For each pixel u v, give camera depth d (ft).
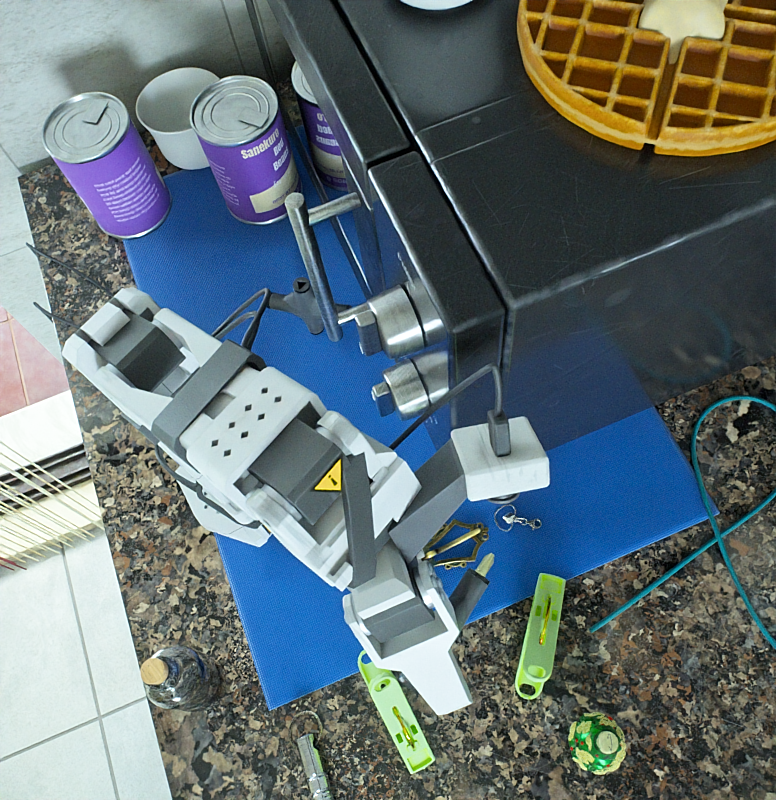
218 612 1.917
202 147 2.152
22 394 5.665
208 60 2.518
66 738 4.667
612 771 1.702
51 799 4.536
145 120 2.369
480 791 1.708
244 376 1.135
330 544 1.053
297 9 1.526
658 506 1.921
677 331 1.573
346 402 2.114
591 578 1.874
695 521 1.898
